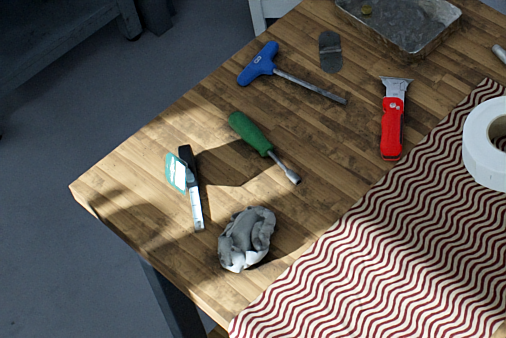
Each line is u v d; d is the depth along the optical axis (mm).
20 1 2842
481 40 1772
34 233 2553
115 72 2906
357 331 1412
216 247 1511
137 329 2367
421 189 1567
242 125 1629
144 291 2432
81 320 2387
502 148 1613
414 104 1681
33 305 2418
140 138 1654
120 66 2921
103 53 2957
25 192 2638
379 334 1408
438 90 1699
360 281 1464
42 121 2795
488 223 1521
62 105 2831
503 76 1715
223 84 1725
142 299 2418
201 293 1461
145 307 2404
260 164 1610
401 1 1840
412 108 1676
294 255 1498
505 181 1533
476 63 1737
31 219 2581
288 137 1644
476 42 1769
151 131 1663
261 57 1739
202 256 1502
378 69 1735
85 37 2815
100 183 1597
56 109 2822
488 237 1505
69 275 2469
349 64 1745
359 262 1485
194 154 1628
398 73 1728
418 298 1443
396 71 1731
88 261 2493
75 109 2819
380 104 1684
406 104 1682
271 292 1457
